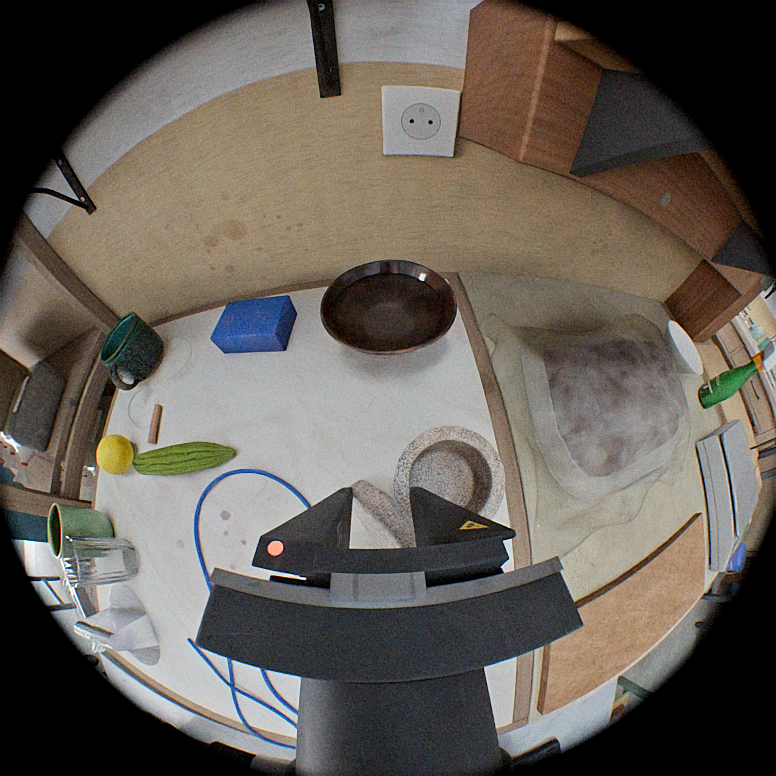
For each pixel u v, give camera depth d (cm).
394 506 13.5
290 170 19.3
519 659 11.8
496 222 27.5
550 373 22.9
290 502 20.9
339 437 24.0
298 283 36.1
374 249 31.9
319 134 16.0
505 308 32.2
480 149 18.0
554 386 22.2
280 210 23.9
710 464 15.2
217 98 8.6
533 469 21.7
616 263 30.5
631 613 10.2
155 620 11.5
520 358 28.1
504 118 9.0
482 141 12.9
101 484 19.1
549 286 35.3
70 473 16.4
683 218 8.4
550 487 20.7
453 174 21.4
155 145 9.8
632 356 17.5
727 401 20.9
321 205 24.4
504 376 26.9
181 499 20.1
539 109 6.3
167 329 33.0
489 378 27.0
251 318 26.9
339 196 23.7
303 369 27.8
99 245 16.2
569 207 23.0
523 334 29.9
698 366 22.6
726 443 12.6
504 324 30.7
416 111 13.9
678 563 11.0
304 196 22.9
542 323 31.0
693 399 23.7
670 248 22.6
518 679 10.3
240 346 27.7
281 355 28.9
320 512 8.5
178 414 25.2
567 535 18.0
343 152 18.4
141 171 11.5
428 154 18.6
